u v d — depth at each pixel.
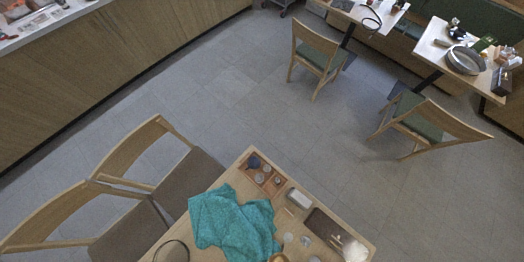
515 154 1.665
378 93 1.939
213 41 2.207
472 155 1.642
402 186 1.484
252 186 0.775
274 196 0.724
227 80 1.926
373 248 0.677
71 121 1.578
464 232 1.321
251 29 2.341
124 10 1.349
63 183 1.359
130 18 1.421
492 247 1.272
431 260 1.229
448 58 1.191
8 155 1.256
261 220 0.663
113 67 1.553
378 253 1.248
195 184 1.023
